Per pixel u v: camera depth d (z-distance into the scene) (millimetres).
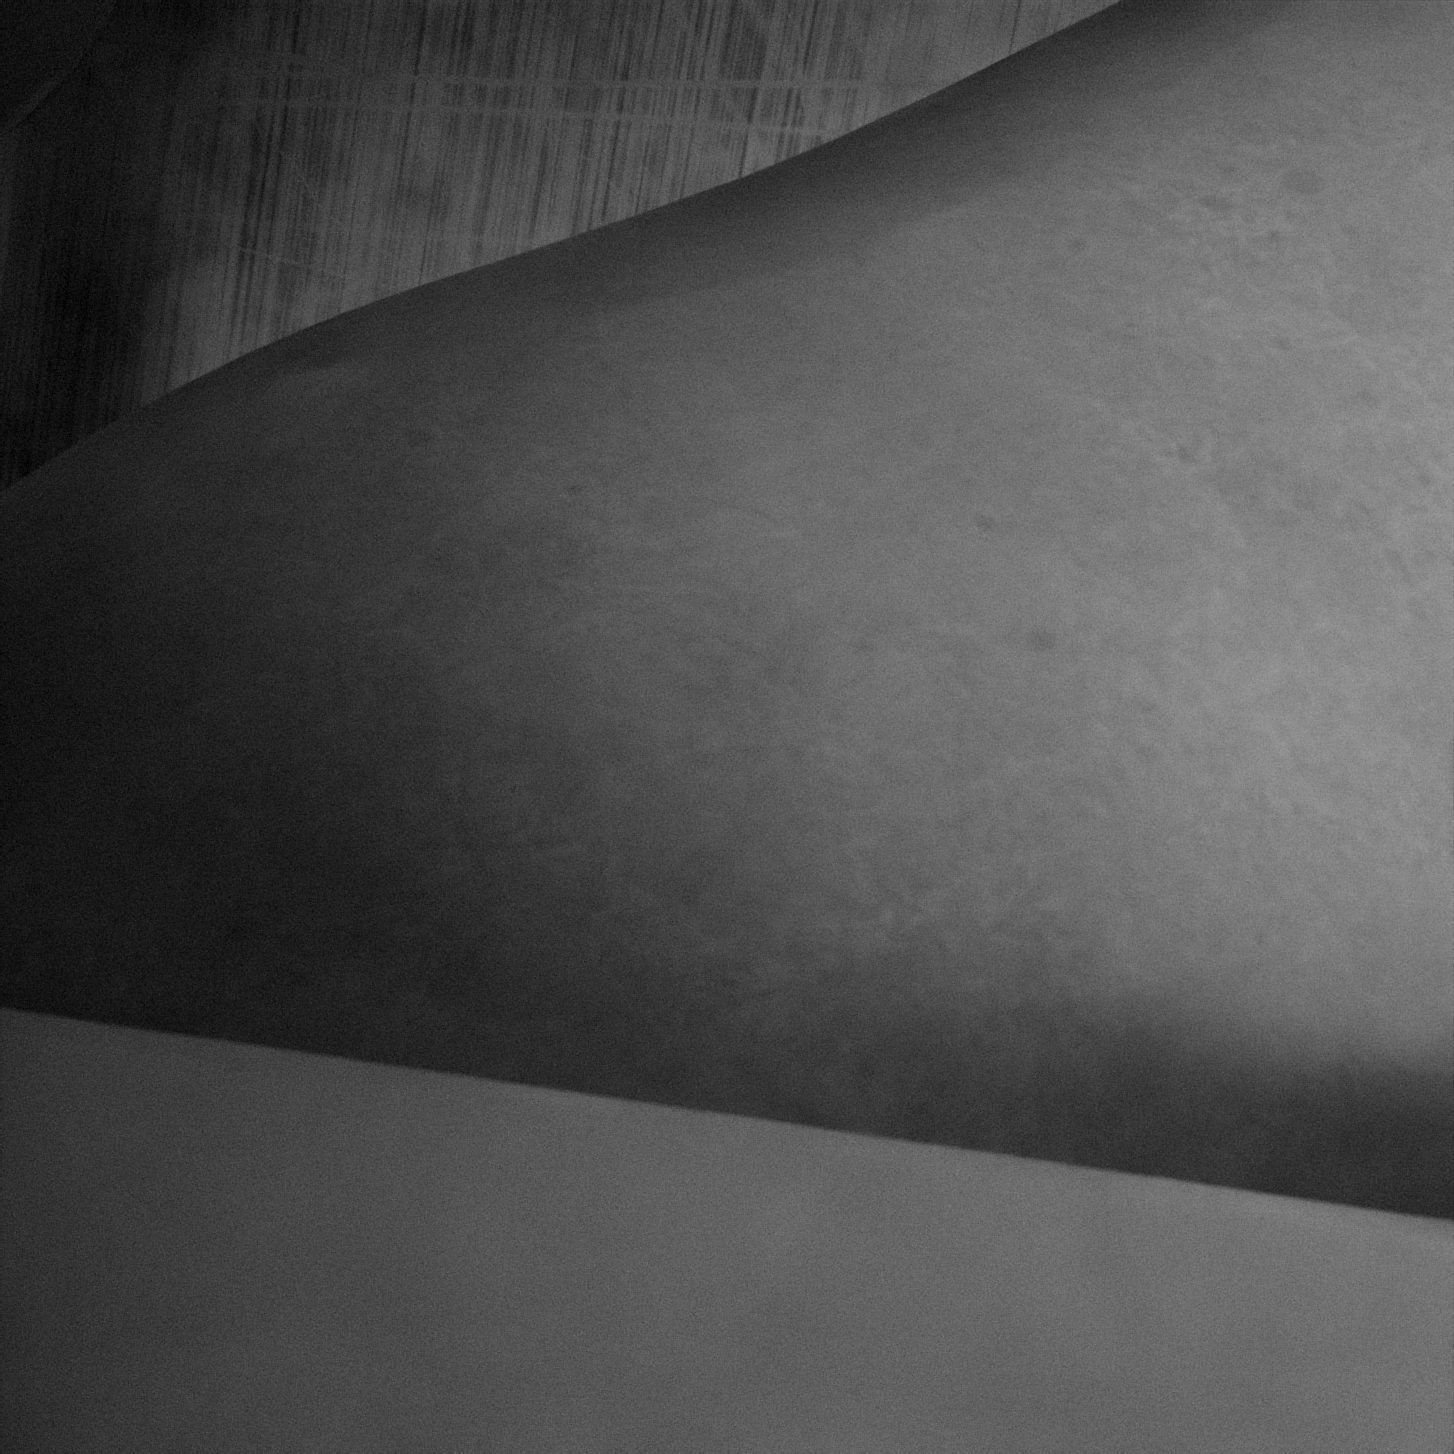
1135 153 123
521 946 100
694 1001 99
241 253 362
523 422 111
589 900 100
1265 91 126
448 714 103
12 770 107
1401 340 118
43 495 118
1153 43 130
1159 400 113
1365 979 106
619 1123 73
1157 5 134
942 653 105
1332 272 119
